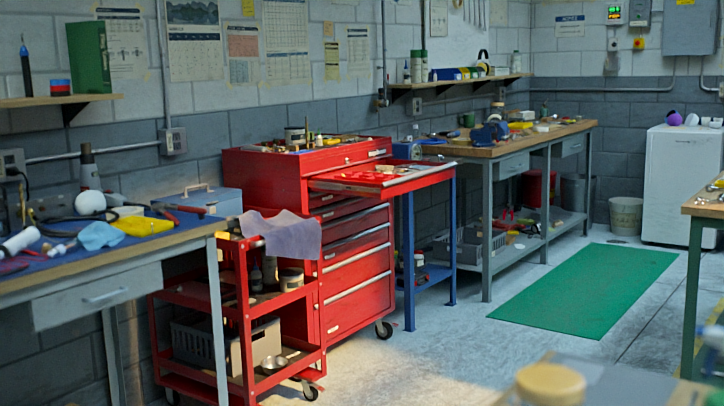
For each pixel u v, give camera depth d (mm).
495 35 5283
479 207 5345
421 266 3893
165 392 3031
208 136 3089
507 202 5184
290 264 2987
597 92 5571
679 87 5208
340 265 3121
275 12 3349
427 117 4591
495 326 3680
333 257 3098
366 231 3270
